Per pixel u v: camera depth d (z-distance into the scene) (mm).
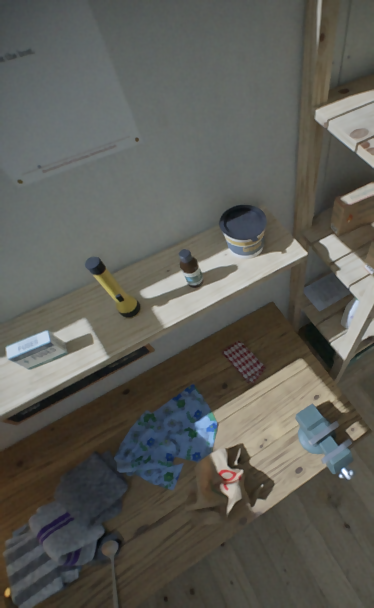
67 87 437
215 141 617
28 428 997
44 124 454
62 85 433
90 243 634
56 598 835
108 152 527
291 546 1634
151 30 441
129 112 500
